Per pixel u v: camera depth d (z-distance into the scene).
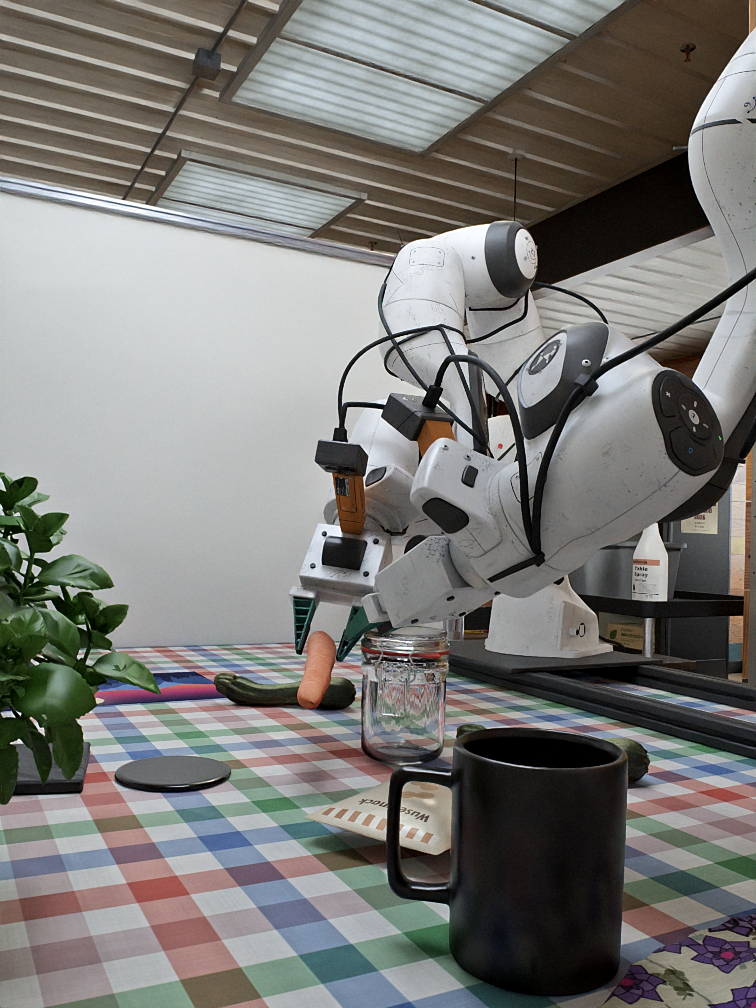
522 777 0.398
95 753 0.795
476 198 5.377
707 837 0.618
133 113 4.398
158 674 1.238
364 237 6.159
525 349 1.275
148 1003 0.376
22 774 0.680
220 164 4.901
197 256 1.580
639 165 4.771
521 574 0.584
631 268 6.579
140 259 1.530
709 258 6.330
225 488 1.598
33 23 3.610
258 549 1.626
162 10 3.493
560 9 3.353
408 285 1.079
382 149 4.730
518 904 0.396
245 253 1.624
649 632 1.996
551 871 0.393
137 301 1.527
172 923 0.456
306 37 3.610
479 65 3.783
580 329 0.598
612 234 5.048
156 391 1.540
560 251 5.471
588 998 0.393
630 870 0.551
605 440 0.518
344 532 0.892
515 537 0.569
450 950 0.431
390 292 1.097
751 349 0.628
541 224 5.658
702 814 0.671
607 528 0.539
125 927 0.449
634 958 0.433
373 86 3.996
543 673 1.178
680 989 0.394
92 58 3.878
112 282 1.506
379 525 0.908
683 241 4.648
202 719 0.956
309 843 0.583
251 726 0.930
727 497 6.306
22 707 0.379
